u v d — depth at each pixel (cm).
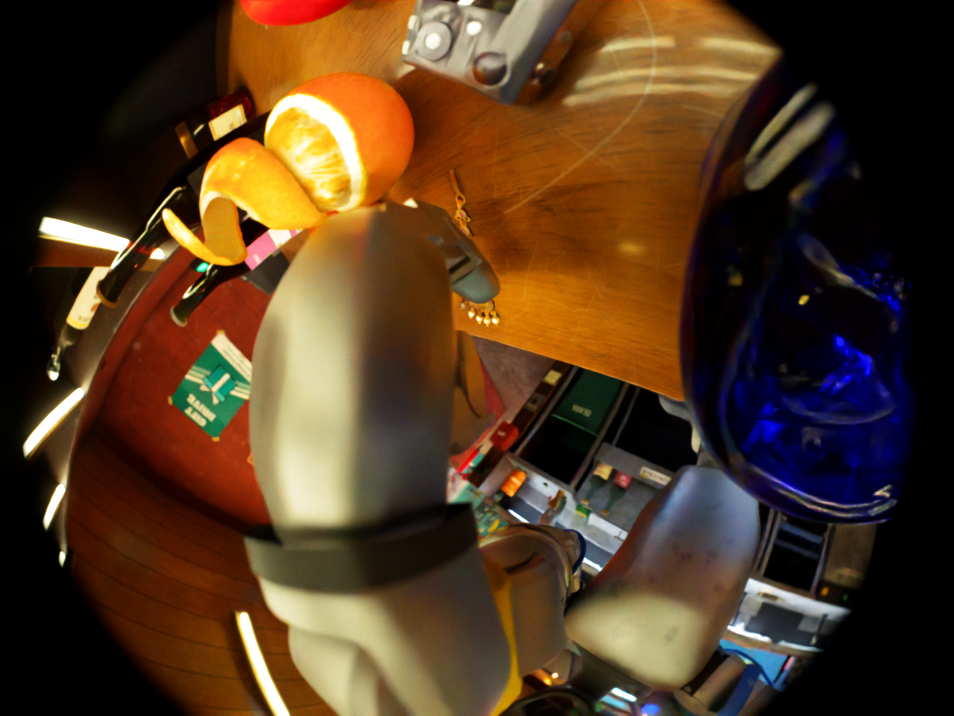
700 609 10.3
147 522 44.1
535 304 14.8
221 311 96.8
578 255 10.2
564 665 192.8
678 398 11.4
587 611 18.8
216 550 84.7
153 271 18.2
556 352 16.9
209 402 101.1
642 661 9.8
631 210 6.9
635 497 91.8
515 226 11.3
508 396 286.8
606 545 108.3
